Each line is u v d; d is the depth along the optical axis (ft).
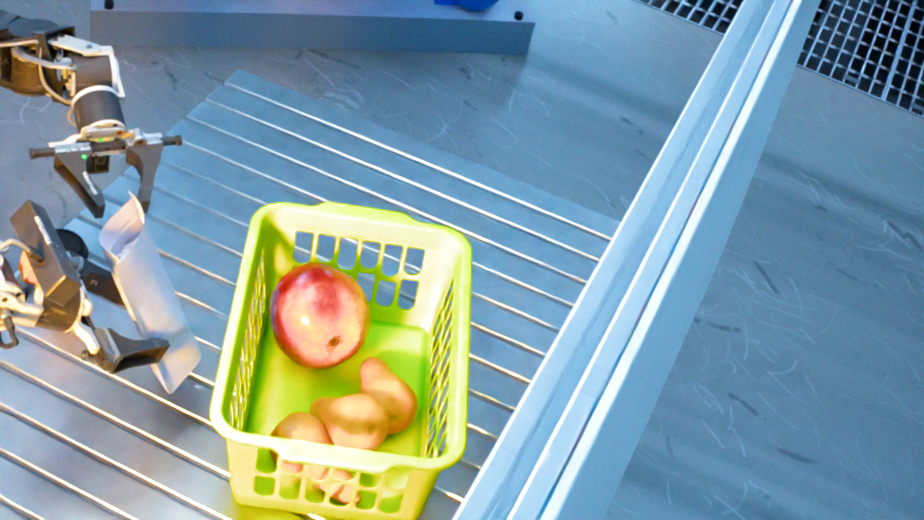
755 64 2.615
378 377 4.956
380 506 4.750
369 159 6.238
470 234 5.961
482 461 4.993
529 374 5.369
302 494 4.577
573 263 5.919
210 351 5.183
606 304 2.045
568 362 1.909
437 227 5.198
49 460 4.664
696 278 3.441
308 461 4.252
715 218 2.935
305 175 6.076
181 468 4.740
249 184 5.967
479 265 5.812
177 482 4.691
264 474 4.493
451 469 4.941
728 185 2.891
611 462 2.933
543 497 1.716
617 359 1.930
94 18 10.595
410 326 5.448
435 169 6.286
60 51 5.130
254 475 4.503
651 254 2.117
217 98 6.409
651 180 2.264
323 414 4.840
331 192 6.016
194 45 10.969
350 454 4.294
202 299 5.386
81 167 4.770
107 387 4.961
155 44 10.887
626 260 2.104
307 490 4.750
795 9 2.823
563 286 5.795
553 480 1.740
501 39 11.510
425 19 11.206
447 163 6.310
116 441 4.780
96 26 10.652
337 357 5.007
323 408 4.860
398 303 5.552
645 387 3.038
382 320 5.437
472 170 6.301
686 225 2.191
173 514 4.586
